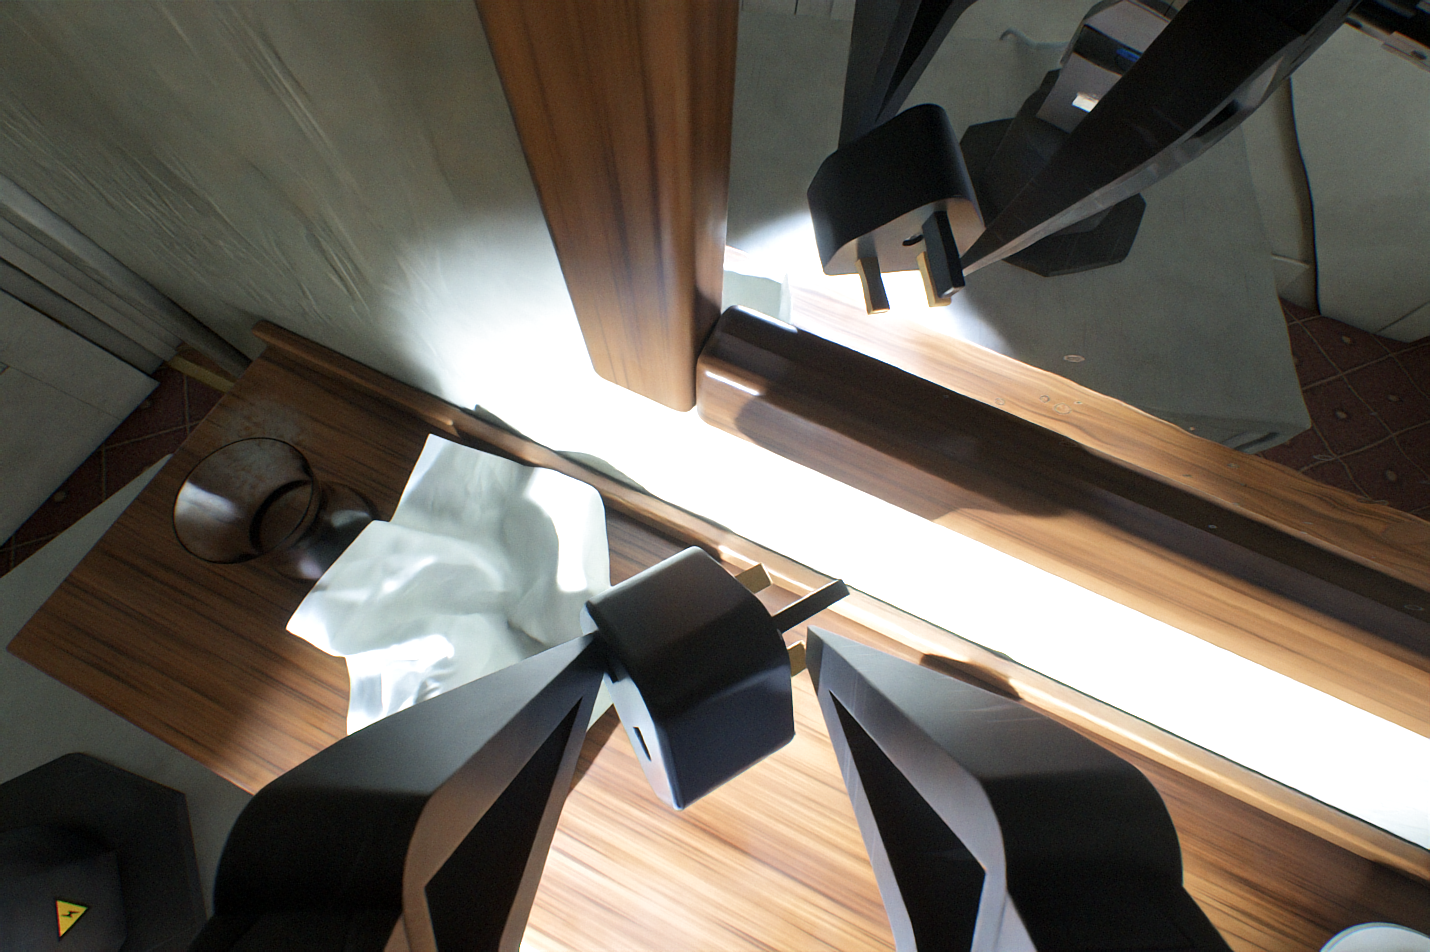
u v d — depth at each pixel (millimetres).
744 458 249
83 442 1248
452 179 164
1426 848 310
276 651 349
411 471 391
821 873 319
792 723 128
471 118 139
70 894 357
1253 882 325
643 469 326
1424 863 306
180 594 358
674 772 114
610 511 386
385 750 75
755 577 154
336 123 165
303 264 276
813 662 135
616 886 313
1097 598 219
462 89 132
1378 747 226
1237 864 327
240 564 366
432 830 66
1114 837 63
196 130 205
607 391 250
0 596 455
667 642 115
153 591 358
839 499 243
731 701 114
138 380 1291
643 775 333
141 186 279
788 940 308
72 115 241
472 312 239
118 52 182
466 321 250
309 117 168
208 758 328
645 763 133
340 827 62
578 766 333
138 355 1313
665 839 322
